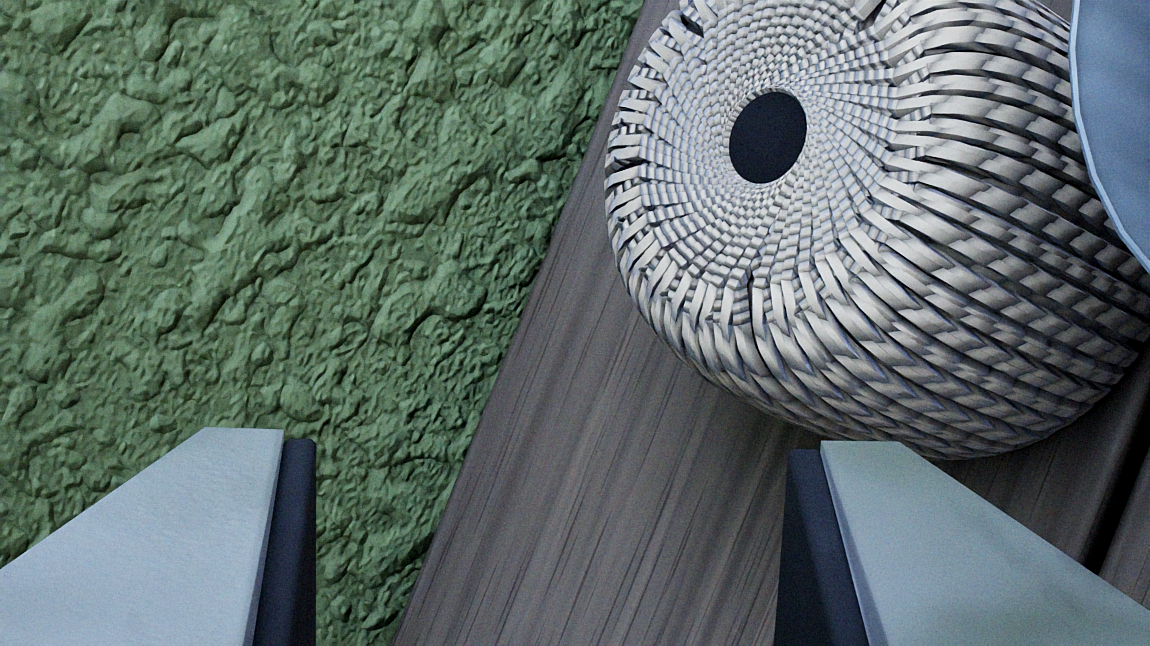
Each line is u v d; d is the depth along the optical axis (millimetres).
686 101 427
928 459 445
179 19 483
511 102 541
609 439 512
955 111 397
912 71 401
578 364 522
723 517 490
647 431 507
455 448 554
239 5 491
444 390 548
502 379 533
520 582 516
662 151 428
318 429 528
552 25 543
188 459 168
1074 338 418
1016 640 143
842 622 152
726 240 415
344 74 511
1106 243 415
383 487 544
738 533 487
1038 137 403
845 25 411
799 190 409
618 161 434
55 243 477
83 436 491
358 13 509
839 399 412
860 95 406
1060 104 408
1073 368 423
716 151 421
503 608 517
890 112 402
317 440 529
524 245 553
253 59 496
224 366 509
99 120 477
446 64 527
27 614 145
